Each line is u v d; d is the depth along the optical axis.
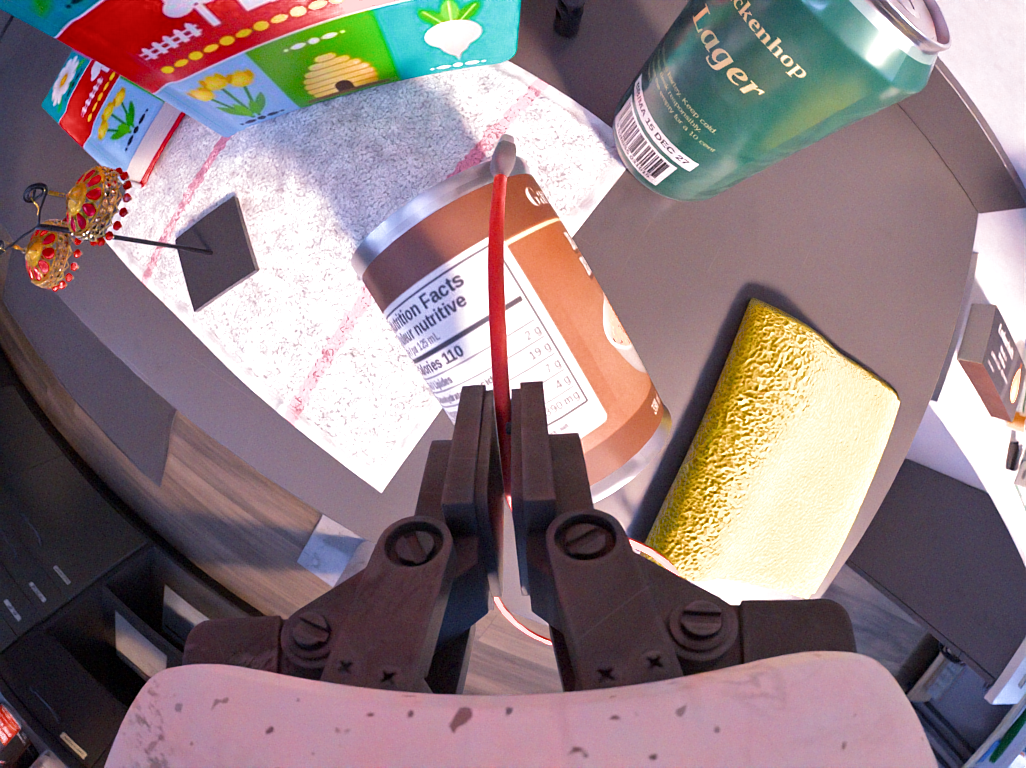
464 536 0.073
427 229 0.126
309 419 0.210
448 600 0.066
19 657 0.357
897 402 0.220
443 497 0.070
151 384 0.208
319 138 0.189
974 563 0.626
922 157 0.197
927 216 0.204
